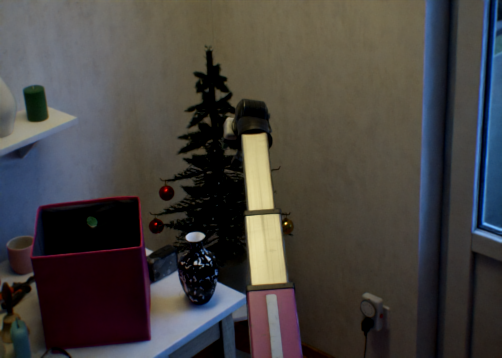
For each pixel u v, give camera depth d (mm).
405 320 3264
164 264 2802
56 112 2843
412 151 2976
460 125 2941
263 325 2033
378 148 3065
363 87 3015
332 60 3061
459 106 2918
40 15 2832
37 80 2887
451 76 2925
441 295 3276
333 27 3008
